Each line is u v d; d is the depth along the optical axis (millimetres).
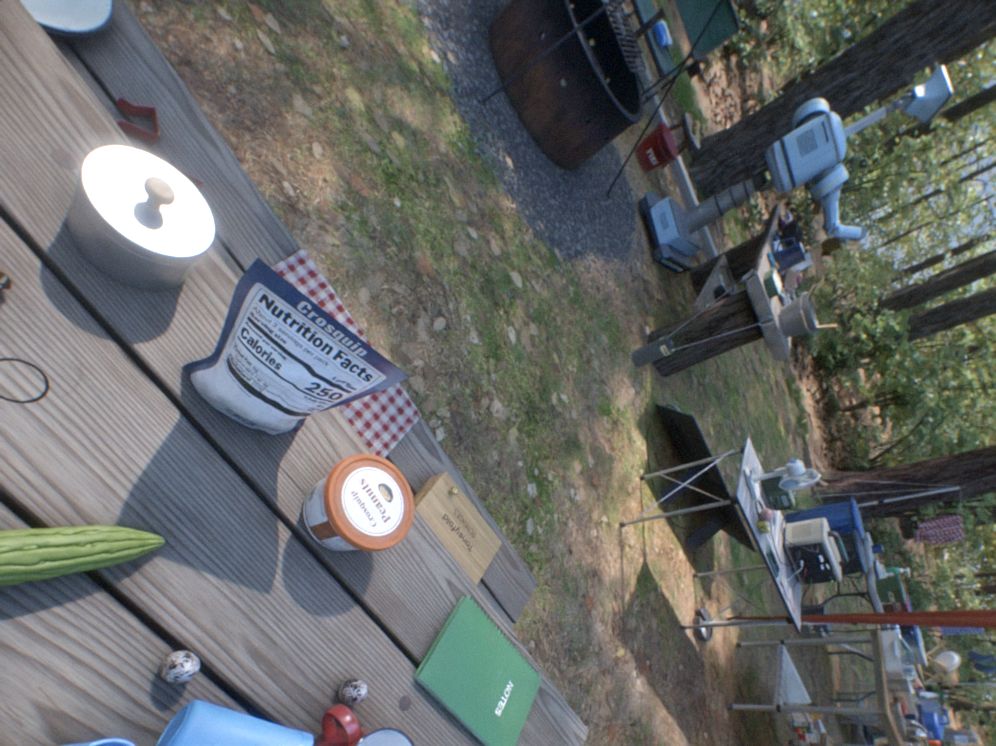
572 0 2793
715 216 3742
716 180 5371
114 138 470
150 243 415
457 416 1833
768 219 3979
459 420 1837
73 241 429
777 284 2876
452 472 1148
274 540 506
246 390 442
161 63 831
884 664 2840
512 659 713
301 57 1623
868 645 7954
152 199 409
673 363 3373
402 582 613
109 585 408
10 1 430
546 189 2747
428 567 648
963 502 9362
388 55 1958
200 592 447
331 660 525
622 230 3495
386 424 1031
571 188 2997
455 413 1829
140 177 419
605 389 2792
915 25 4222
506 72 2574
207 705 402
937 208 45608
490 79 2528
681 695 2730
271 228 924
